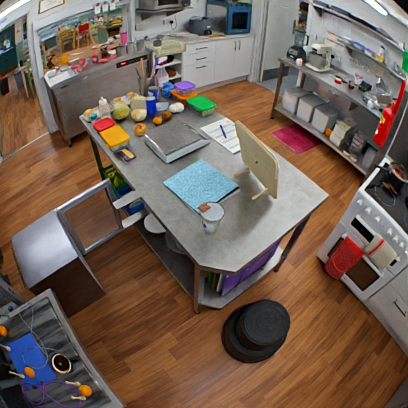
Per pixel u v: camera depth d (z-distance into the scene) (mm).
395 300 1397
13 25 4122
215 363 1584
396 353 1437
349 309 1787
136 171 1367
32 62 2150
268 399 1391
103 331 1685
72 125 2682
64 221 1667
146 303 1843
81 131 2817
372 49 1936
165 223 1178
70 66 2416
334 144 2723
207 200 1245
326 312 1789
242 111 3355
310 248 2143
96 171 2631
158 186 1307
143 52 2555
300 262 2064
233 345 1484
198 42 2872
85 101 2583
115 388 1418
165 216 1201
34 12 1566
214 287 1678
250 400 1396
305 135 3104
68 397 670
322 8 2068
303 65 2514
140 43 2516
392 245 1291
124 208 2029
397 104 1337
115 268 2001
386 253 1278
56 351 791
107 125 1520
